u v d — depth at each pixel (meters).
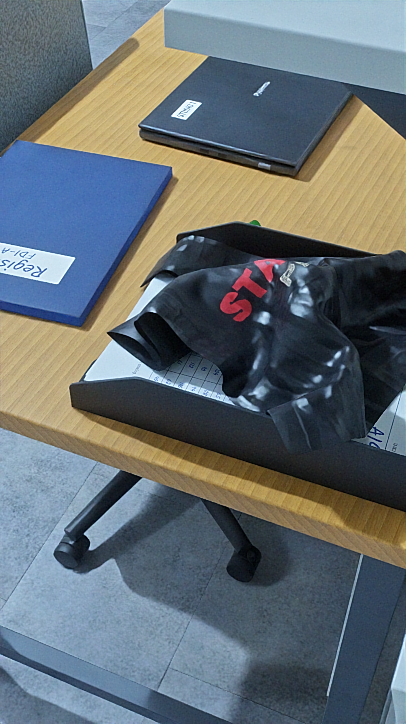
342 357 0.744
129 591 1.512
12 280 0.928
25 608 1.487
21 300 0.905
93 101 1.237
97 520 1.539
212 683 1.395
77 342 0.880
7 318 0.906
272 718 1.355
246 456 0.765
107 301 0.926
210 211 1.046
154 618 1.476
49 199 1.037
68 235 0.986
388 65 0.419
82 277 0.932
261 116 1.163
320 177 1.101
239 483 0.754
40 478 1.686
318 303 0.766
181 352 0.816
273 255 0.928
